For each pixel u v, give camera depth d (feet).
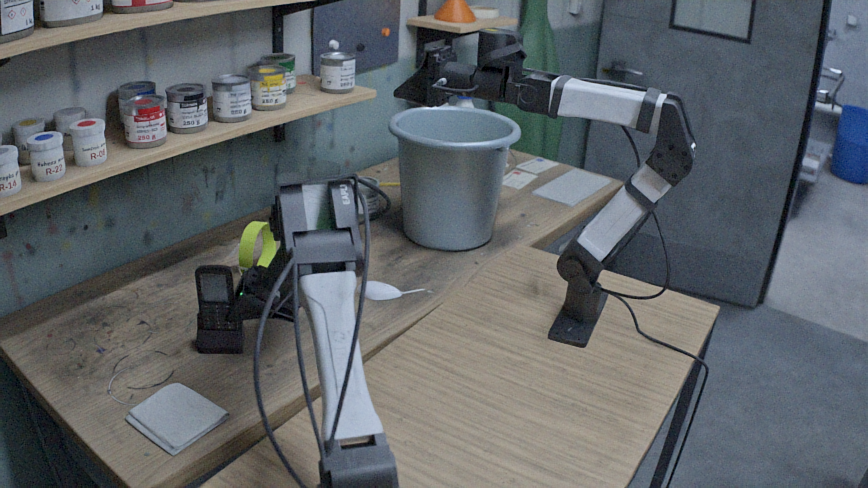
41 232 4.104
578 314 4.073
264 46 5.183
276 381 3.674
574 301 4.055
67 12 3.181
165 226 4.958
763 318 10.055
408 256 5.051
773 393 8.357
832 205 14.599
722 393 8.374
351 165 6.466
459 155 4.719
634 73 9.504
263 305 3.718
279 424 3.522
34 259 4.110
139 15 3.441
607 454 3.103
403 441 3.142
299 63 5.536
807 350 9.261
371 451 2.393
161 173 4.786
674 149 3.420
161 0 3.569
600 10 9.762
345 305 2.632
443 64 3.833
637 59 9.610
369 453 2.387
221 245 5.045
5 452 4.204
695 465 7.187
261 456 2.982
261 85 4.465
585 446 3.153
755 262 9.971
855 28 16.190
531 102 3.655
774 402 8.185
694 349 3.904
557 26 8.847
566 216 5.834
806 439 7.500
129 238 4.720
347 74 4.962
